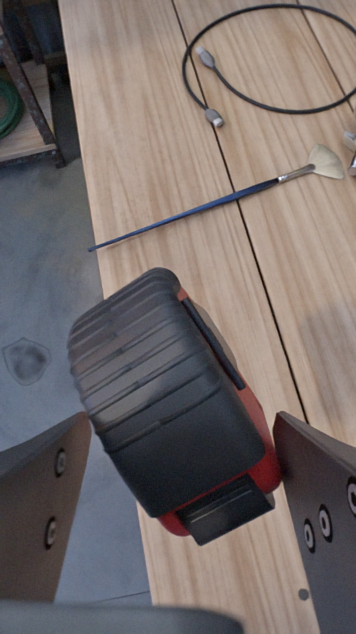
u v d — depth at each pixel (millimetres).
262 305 427
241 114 520
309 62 540
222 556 351
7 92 1603
